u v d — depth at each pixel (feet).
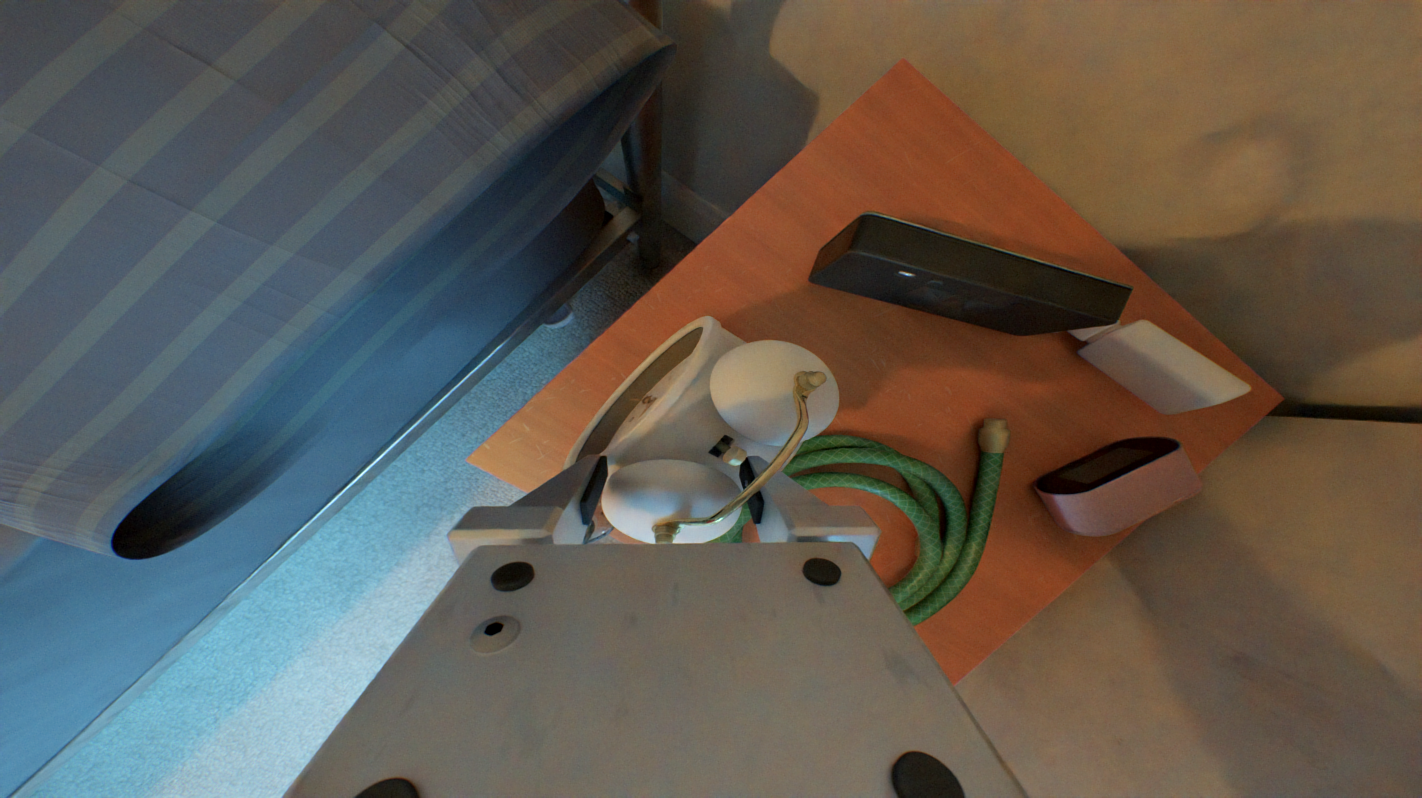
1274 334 1.003
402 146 0.588
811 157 0.800
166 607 1.432
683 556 0.228
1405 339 0.852
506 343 1.678
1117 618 1.016
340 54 0.514
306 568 2.529
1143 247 0.987
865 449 0.842
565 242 1.449
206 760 2.650
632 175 1.369
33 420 0.561
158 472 0.638
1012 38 0.760
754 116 1.313
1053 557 1.020
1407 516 0.813
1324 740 0.688
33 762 1.624
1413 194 0.656
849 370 0.879
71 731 1.643
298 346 0.671
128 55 0.458
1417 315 0.802
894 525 0.953
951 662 1.035
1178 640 0.908
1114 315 0.706
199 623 1.697
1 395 0.540
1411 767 0.620
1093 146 0.849
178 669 2.537
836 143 0.801
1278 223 0.792
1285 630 0.811
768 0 0.949
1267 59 0.613
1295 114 0.648
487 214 0.836
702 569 0.219
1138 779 0.796
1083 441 0.976
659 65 0.693
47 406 0.561
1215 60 0.643
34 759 1.611
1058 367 0.936
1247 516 0.991
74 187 0.485
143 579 1.216
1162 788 0.767
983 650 1.041
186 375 0.617
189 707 2.583
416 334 0.922
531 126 0.643
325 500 1.653
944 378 0.908
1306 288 0.869
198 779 2.664
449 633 0.174
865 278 0.744
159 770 2.625
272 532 1.548
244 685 2.601
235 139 0.517
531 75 0.601
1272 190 0.751
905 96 0.802
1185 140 0.755
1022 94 0.835
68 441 0.583
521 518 0.271
